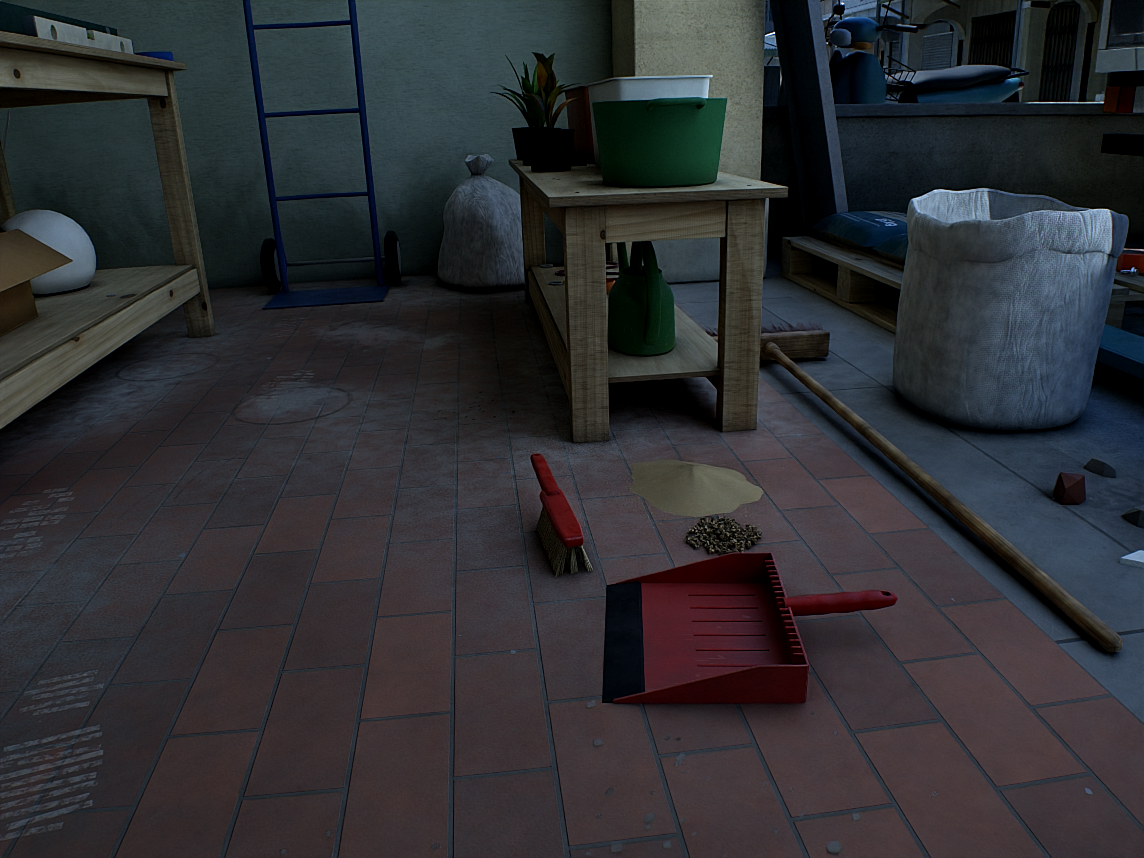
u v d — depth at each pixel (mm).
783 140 3389
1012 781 773
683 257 3023
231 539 1295
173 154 2370
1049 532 1223
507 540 1265
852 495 1367
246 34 3029
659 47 2796
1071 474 1310
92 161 3109
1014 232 1447
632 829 744
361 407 1870
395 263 3119
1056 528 1233
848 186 3484
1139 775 768
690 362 1683
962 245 1522
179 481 1514
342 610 1098
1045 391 1542
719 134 1541
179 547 1275
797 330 2130
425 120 3207
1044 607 1041
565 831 744
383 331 2529
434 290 3095
